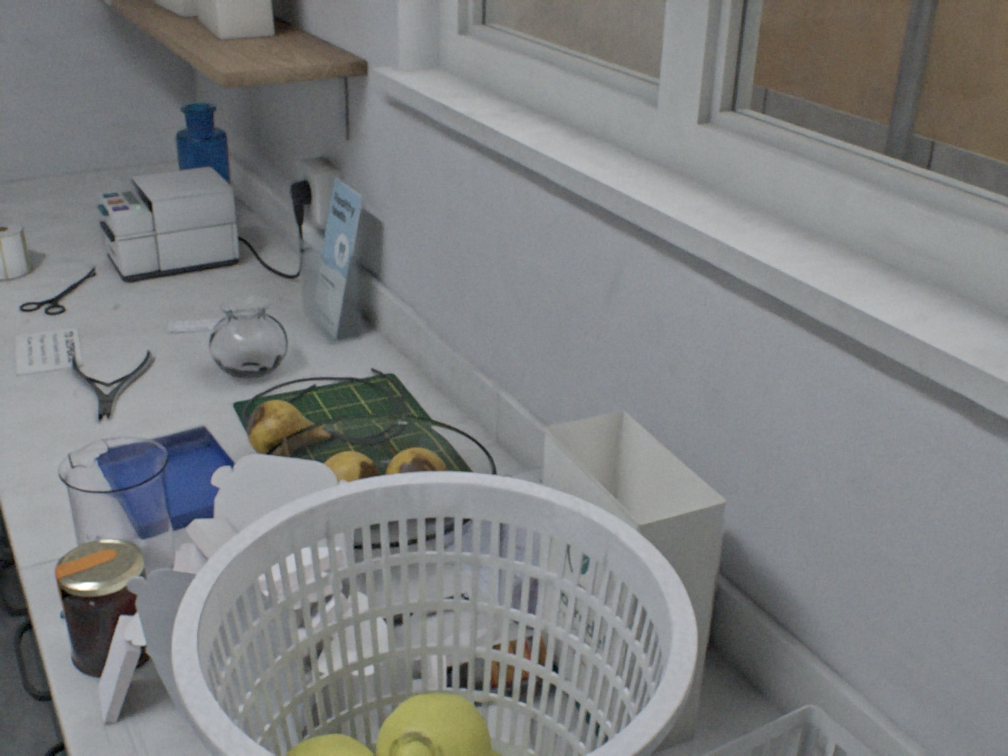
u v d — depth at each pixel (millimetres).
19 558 1132
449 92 1323
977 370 691
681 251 975
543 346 1231
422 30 1413
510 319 1288
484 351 1366
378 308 1612
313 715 944
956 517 762
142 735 921
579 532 746
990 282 765
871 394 809
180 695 588
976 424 731
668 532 809
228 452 1322
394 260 1563
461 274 1379
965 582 767
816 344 849
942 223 790
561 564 764
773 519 937
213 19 1615
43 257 1869
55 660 999
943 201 803
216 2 1583
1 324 1630
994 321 754
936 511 777
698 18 976
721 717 950
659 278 1012
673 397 1030
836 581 883
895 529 815
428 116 1371
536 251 1201
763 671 966
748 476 955
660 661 660
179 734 922
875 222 845
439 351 1448
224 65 1454
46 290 1744
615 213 1053
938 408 757
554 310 1193
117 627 944
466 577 1116
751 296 904
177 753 904
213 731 562
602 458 955
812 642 925
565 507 749
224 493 967
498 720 833
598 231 1085
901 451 794
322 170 1671
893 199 825
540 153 1103
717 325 951
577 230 1119
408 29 1403
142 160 2356
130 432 1359
